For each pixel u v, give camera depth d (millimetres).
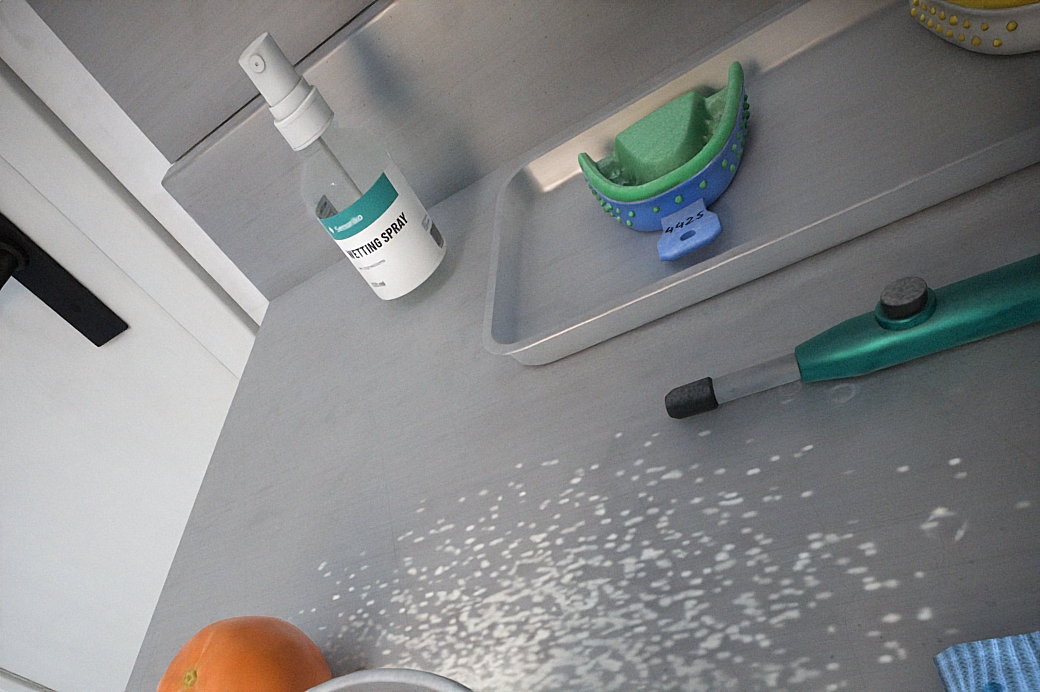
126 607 1013
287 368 440
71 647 1153
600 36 362
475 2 355
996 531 169
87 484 773
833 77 288
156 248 502
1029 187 213
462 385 325
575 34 363
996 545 167
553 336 273
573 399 277
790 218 260
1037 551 162
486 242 383
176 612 361
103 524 837
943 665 156
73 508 815
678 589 208
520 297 327
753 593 195
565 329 270
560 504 252
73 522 840
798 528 197
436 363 347
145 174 472
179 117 435
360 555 301
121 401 659
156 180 475
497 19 360
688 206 284
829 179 259
